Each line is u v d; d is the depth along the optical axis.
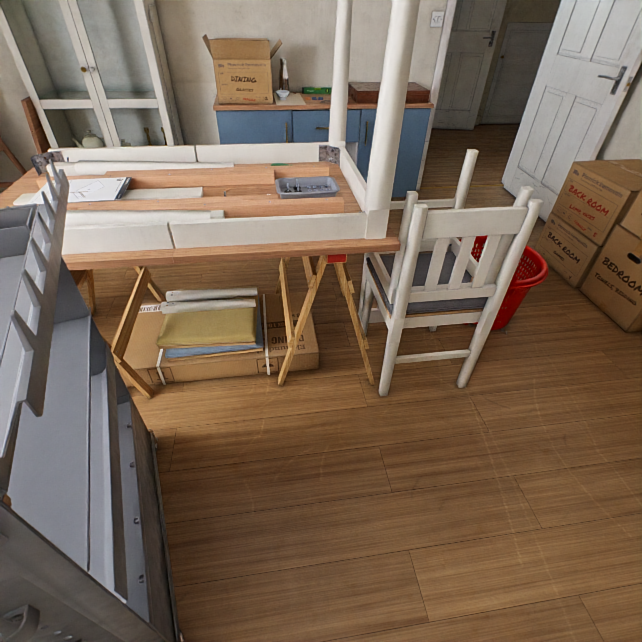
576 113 2.691
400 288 1.322
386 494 1.379
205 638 1.063
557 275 2.490
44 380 0.397
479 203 3.330
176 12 2.479
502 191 3.545
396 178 2.988
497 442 1.549
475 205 3.296
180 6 2.462
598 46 2.486
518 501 1.369
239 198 1.333
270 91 2.516
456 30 4.455
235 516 1.311
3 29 2.134
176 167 1.547
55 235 0.588
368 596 1.145
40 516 0.622
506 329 2.076
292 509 1.333
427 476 1.434
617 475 1.451
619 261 2.075
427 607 1.127
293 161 1.749
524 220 1.218
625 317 2.066
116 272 2.417
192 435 1.546
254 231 1.155
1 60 2.509
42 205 0.798
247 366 1.740
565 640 1.075
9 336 0.500
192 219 1.219
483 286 1.388
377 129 1.031
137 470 1.040
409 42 0.890
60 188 0.708
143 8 2.160
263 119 2.581
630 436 1.582
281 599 1.135
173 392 1.708
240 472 1.431
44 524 0.613
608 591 1.166
